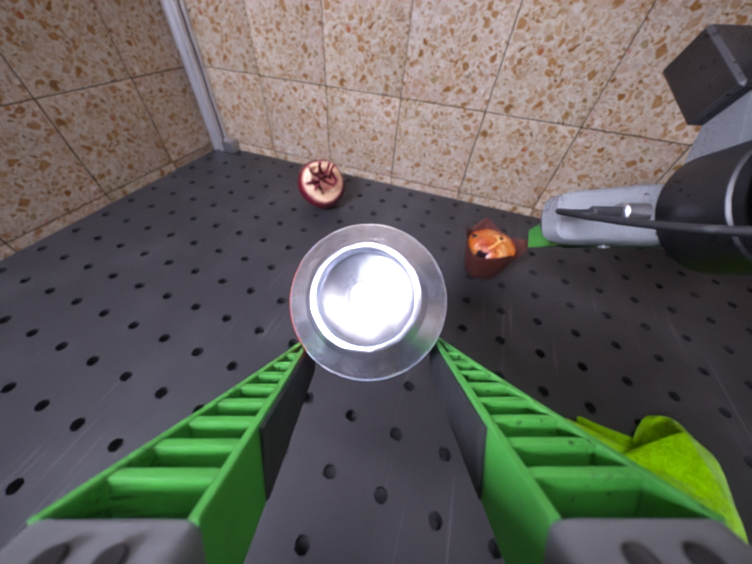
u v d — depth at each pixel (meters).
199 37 0.547
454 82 0.456
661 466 0.248
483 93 0.453
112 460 0.248
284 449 0.087
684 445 0.250
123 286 0.384
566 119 0.439
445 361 0.108
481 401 0.079
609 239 0.149
